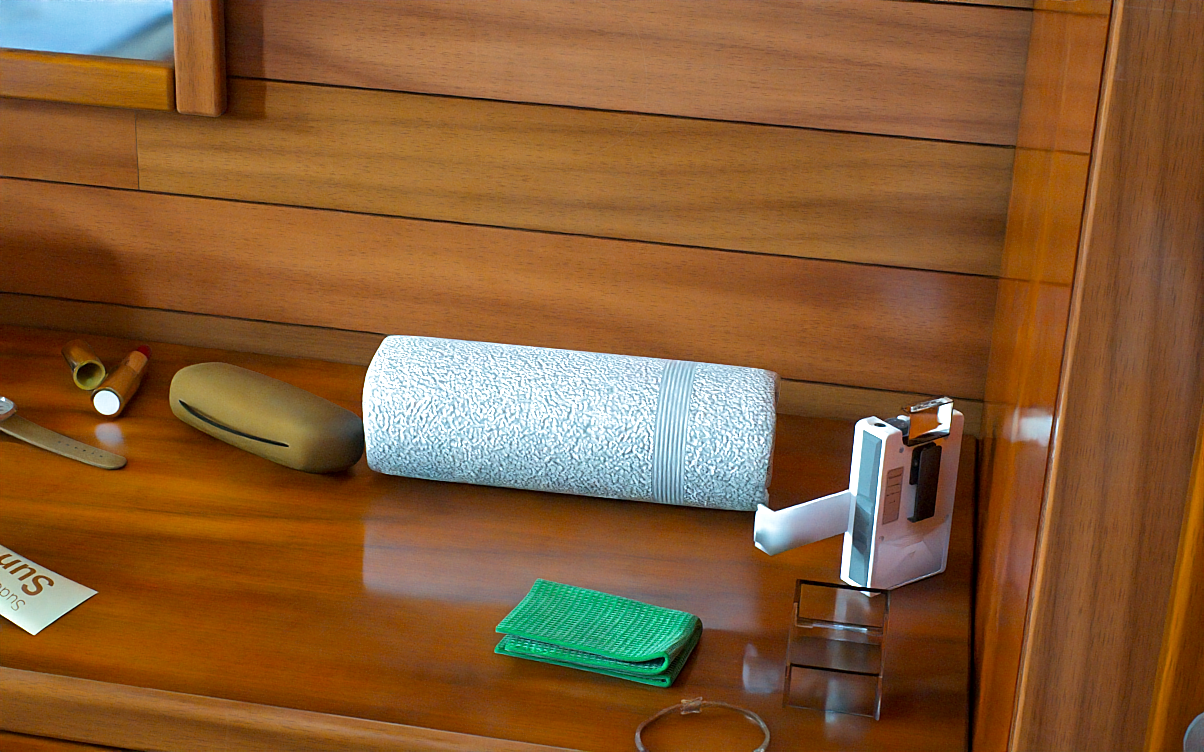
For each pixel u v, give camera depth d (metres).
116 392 1.281
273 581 1.098
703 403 1.162
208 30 1.301
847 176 1.277
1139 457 0.657
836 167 1.276
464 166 1.325
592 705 0.993
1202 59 0.606
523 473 1.187
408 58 1.304
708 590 1.108
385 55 1.306
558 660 1.025
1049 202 0.829
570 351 1.209
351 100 1.323
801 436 1.307
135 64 1.324
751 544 1.162
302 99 1.329
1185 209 0.624
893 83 1.248
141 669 1.008
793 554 1.152
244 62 1.327
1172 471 0.657
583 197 1.317
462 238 1.344
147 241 1.391
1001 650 0.821
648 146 1.295
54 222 1.400
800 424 1.324
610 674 1.020
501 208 1.331
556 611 1.053
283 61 1.322
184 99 1.322
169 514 1.167
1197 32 0.603
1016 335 0.980
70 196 1.390
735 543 1.162
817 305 1.313
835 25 1.242
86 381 1.336
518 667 1.024
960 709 1.004
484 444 1.178
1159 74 0.610
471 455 1.184
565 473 1.182
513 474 1.190
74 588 1.075
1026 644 0.695
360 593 1.089
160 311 1.410
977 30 1.226
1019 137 1.202
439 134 1.320
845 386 1.332
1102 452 0.659
